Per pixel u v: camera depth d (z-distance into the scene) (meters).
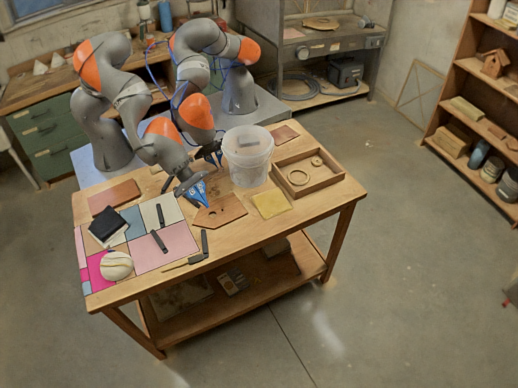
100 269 1.037
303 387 1.531
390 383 1.521
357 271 2.015
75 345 1.626
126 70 2.150
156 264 1.085
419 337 1.692
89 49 0.896
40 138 2.145
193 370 1.586
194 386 1.526
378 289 1.923
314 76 3.504
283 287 1.710
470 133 2.664
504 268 1.978
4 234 2.149
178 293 1.620
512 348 1.574
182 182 1.079
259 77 3.468
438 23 2.497
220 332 1.743
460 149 2.542
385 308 1.833
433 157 2.799
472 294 1.860
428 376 1.528
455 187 2.536
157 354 1.521
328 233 2.222
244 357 1.646
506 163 2.401
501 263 2.008
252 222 1.218
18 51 2.079
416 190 2.507
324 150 1.429
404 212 2.349
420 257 2.074
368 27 2.817
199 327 1.547
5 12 1.803
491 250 2.089
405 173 2.643
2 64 2.063
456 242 2.150
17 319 1.690
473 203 2.411
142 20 2.308
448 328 1.715
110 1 2.224
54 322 1.710
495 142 2.162
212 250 1.131
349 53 3.808
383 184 2.549
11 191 2.477
